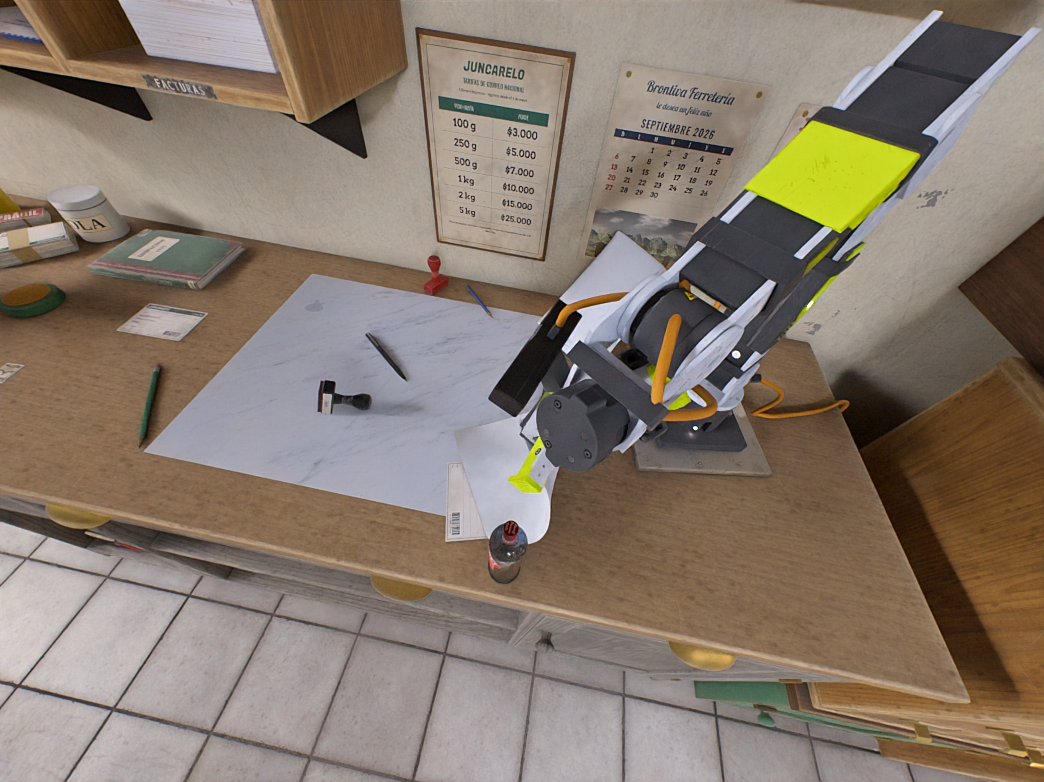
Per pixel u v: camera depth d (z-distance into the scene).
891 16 0.434
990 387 0.566
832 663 0.430
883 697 0.630
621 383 0.238
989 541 0.531
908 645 0.449
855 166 0.237
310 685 1.066
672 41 0.481
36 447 0.502
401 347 0.675
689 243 0.268
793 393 0.696
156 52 0.404
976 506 0.554
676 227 0.658
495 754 1.012
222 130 0.671
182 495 0.481
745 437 0.606
